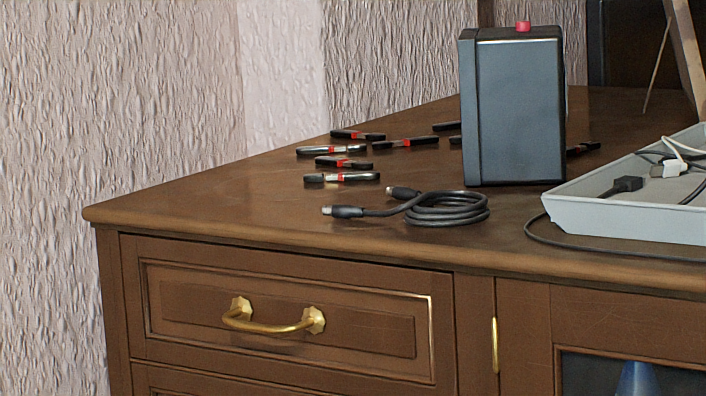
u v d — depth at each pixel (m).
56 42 1.809
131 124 1.915
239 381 1.628
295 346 1.583
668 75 2.498
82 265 1.868
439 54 2.213
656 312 1.347
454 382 1.477
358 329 1.529
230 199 1.670
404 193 1.611
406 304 1.497
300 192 1.683
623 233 1.422
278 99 2.046
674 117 1.969
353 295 1.530
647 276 1.325
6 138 1.761
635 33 2.383
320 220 1.557
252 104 2.071
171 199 1.686
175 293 1.652
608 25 2.302
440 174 1.729
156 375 1.689
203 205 1.650
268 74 2.047
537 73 1.616
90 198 1.870
